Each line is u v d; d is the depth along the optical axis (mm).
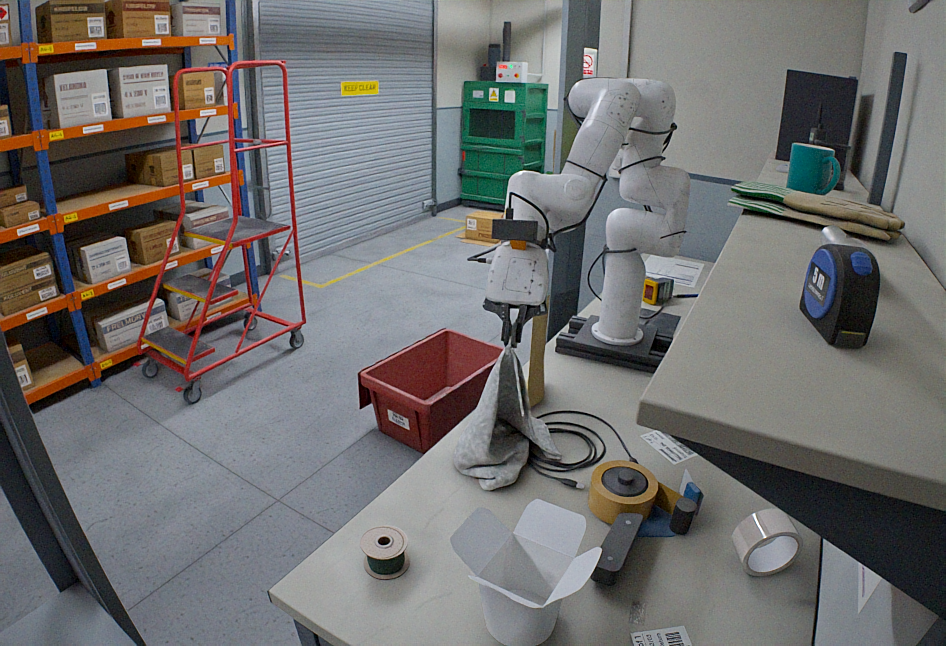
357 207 5045
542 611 570
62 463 2100
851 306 342
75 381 2566
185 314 3187
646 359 1251
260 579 1676
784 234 645
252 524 1906
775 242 606
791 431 264
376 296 3956
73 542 306
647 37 1948
